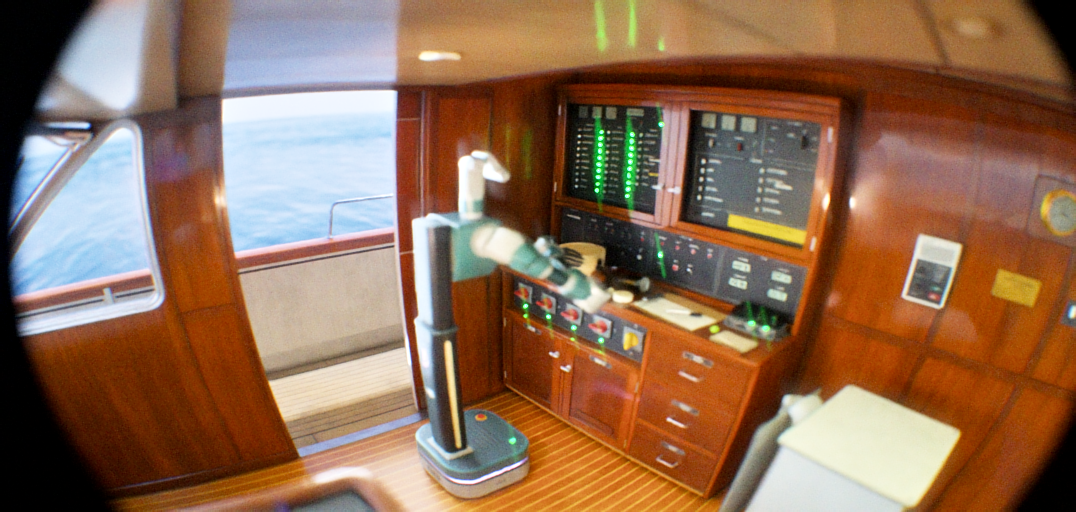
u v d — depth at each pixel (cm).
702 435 166.4
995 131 106.1
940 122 121.1
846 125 142.8
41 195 85.6
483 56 116.8
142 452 128.3
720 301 189.0
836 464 94.2
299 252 252.9
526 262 147.3
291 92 146.6
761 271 174.1
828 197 144.7
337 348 285.0
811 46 80.2
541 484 189.4
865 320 156.4
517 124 218.4
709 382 160.5
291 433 202.8
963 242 123.4
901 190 138.3
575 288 154.4
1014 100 96.7
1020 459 101.9
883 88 133.0
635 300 194.7
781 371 166.8
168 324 135.5
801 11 56.4
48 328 95.7
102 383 115.2
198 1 39.5
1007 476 105.1
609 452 213.9
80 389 107.0
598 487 188.4
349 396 244.5
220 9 45.4
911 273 137.8
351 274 280.1
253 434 168.0
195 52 65.2
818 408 120.6
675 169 187.4
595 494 183.6
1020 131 98.6
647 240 211.1
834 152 139.4
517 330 238.1
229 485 153.7
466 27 80.9
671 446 178.5
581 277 157.3
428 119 188.0
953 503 123.2
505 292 237.6
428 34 84.8
